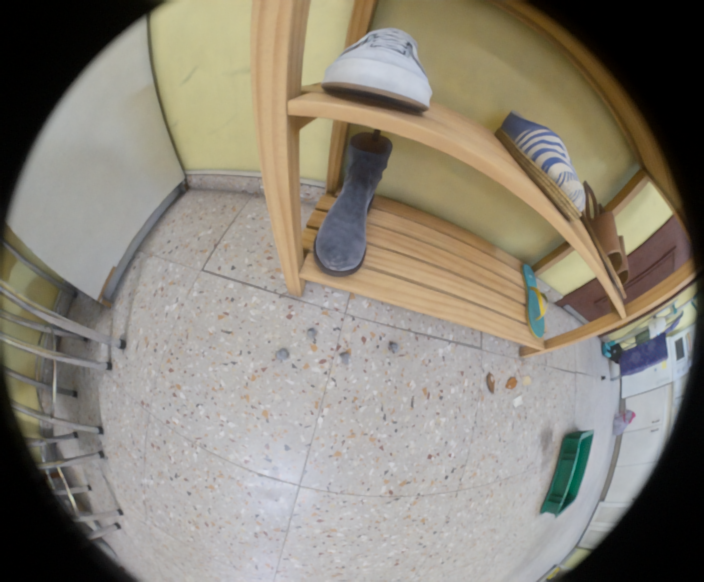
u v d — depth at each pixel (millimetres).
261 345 394
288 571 155
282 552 191
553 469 304
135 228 361
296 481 291
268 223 520
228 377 355
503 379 439
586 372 510
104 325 308
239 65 180
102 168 152
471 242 470
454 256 434
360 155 281
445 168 369
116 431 210
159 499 171
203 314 395
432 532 245
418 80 78
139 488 159
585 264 369
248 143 397
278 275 462
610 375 560
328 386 384
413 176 419
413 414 381
